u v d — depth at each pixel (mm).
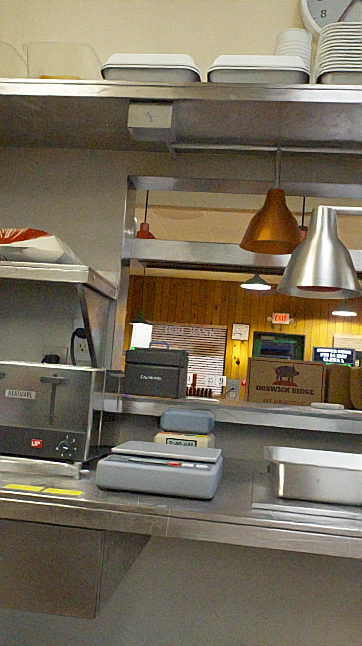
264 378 2096
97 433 1275
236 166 1737
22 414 1239
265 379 2095
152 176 1763
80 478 1125
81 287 1479
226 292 11585
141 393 1633
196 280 11676
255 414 1528
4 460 1121
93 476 1173
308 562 1613
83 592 957
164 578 1653
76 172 1793
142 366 1640
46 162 1808
